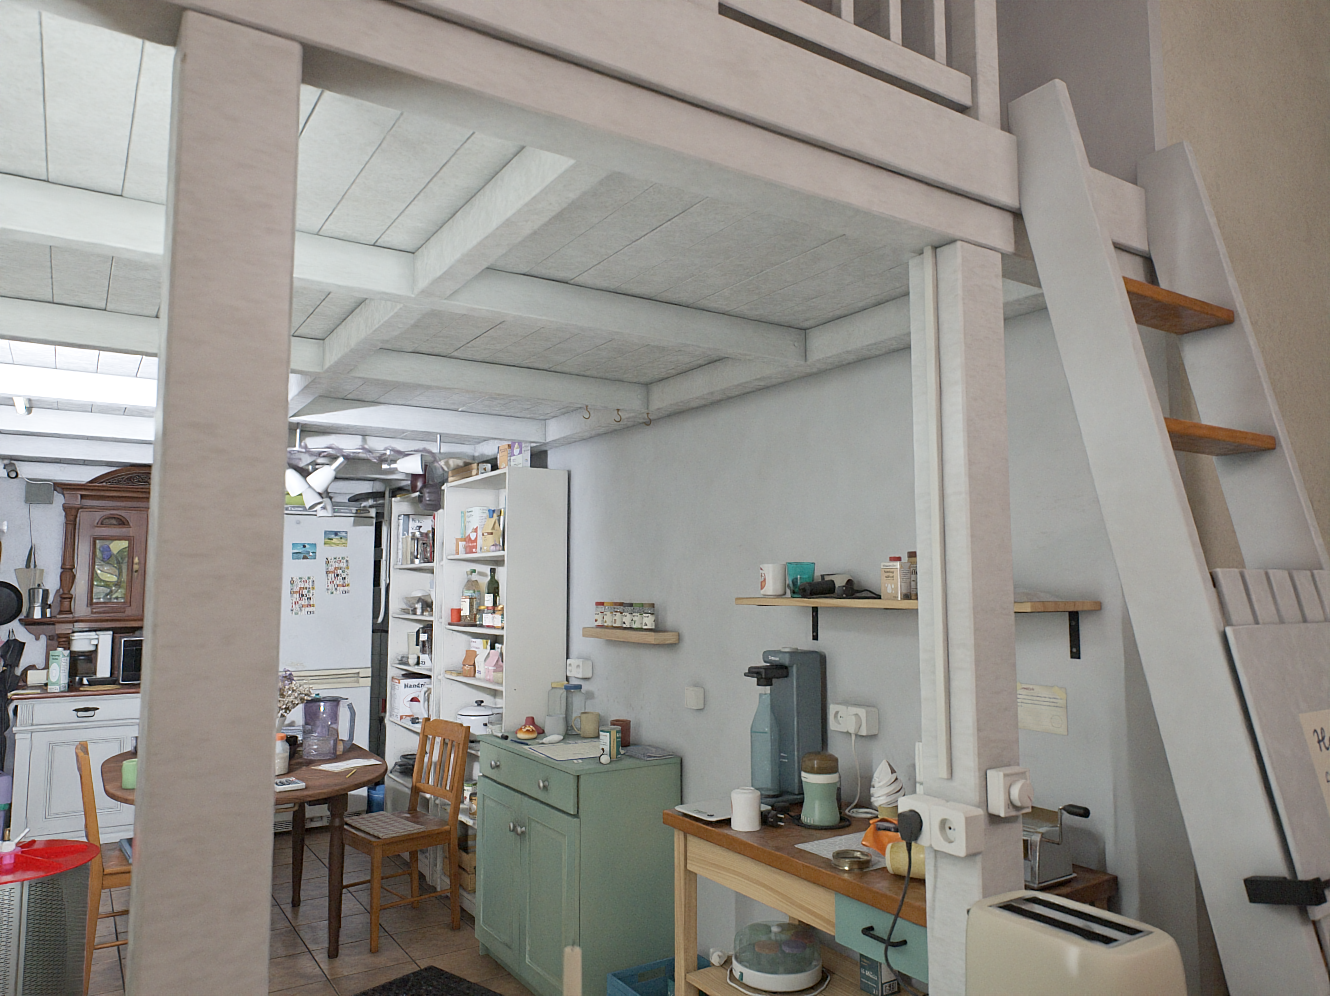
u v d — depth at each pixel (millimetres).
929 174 1568
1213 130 2124
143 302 2450
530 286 2243
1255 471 1728
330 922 3740
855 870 1994
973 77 1708
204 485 947
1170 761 1416
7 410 3833
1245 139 2205
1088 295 1570
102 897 4470
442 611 4654
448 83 1131
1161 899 1889
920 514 1673
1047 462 2159
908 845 1575
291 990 3436
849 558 2691
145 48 1295
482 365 3104
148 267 2182
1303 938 1255
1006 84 2309
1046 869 1881
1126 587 1488
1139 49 2019
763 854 2179
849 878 1948
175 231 953
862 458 2667
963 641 1579
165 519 926
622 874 3174
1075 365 1584
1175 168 1884
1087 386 1563
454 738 4218
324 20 1052
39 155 1620
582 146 1290
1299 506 1664
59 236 1724
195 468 944
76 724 5107
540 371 3219
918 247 1677
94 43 1287
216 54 987
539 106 1195
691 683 3333
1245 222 2172
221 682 941
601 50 1227
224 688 942
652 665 3559
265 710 961
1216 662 1366
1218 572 1407
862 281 2293
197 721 927
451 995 3355
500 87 1167
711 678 3232
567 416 4013
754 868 2267
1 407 3822
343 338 2609
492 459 4758
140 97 1424
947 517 1621
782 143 1420
